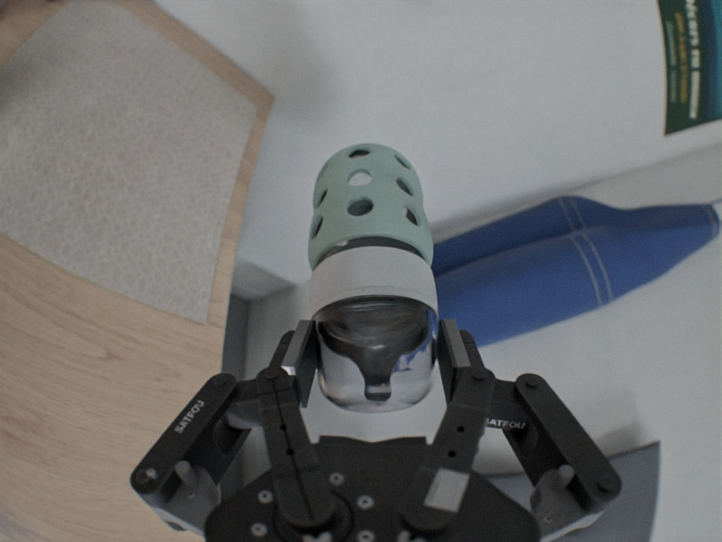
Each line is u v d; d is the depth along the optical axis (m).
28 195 0.144
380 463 0.078
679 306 0.472
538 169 0.645
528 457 0.093
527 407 0.095
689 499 0.279
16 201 0.132
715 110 0.385
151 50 0.269
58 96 0.165
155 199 0.263
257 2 0.325
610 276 0.516
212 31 0.351
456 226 0.841
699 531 0.195
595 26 0.333
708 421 0.338
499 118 0.529
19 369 0.114
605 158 0.596
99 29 0.197
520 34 0.376
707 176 0.482
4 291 0.116
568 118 0.513
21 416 0.099
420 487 0.063
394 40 0.400
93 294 0.193
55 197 0.170
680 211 0.473
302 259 0.970
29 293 0.139
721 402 0.331
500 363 0.665
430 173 0.662
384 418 0.765
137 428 0.191
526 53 0.405
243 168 0.377
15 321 0.121
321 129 0.549
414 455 0.081
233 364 1.083
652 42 0.319
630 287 0.514
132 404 0.196
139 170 0.251
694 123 0.444
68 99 0.177
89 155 0.203
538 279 0.567
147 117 0.264
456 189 0.709
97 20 0.190
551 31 0.361
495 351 0.682
